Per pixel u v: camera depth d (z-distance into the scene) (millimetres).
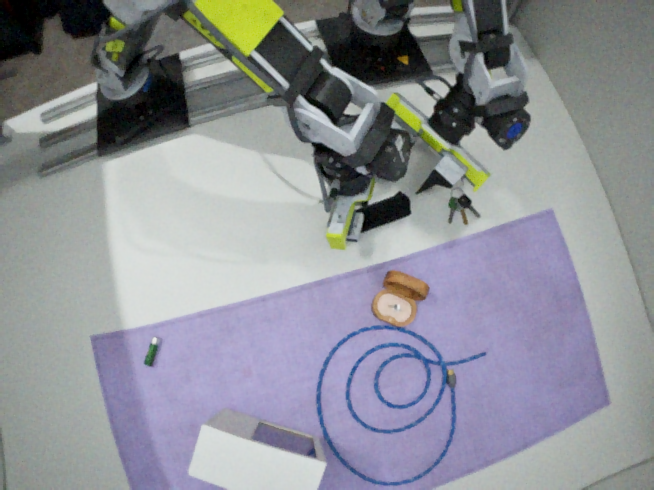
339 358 602
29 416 556
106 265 630
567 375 594
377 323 616
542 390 588
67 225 646
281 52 369
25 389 568
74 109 701
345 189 520
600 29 565
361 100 440
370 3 584
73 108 699
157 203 659
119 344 597
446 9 793
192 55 742
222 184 669
